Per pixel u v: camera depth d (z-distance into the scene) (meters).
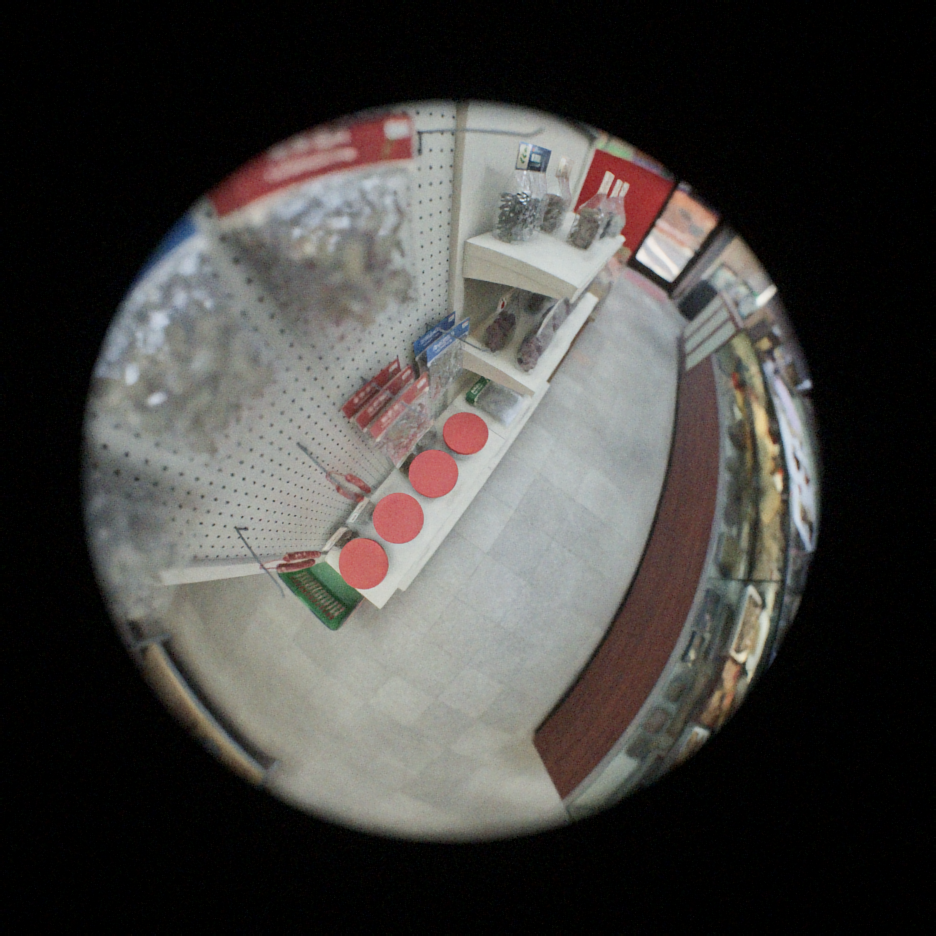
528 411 1.336
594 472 1.392
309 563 0.435
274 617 1.019
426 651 1.039
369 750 0.789
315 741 0.767
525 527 1.269
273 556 0.454
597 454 1.434
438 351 0.454
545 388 1.400
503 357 0.597
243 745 0.639
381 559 0.614
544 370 0.593
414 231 0.246
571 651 1.049
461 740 0.854
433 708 0.925
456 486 0.810
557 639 1.074
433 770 0.762
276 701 0.832
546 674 1.005
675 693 0.471
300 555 0.381
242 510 0.305
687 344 1.770
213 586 1.017
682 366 1.736
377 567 0.606
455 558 1.203
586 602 1.143
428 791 0.690
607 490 1.360
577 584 1.176
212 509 0.243
